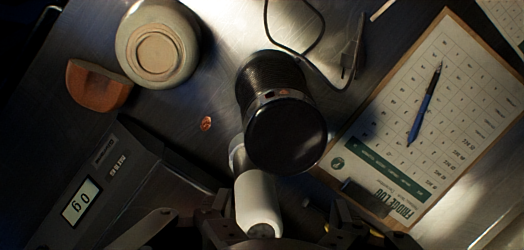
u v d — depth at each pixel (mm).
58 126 753
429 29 736
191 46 656
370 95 773
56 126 753
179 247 233
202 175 767
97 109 703
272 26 717
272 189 645
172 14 645
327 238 208
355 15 721
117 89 692
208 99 756
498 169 838
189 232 233
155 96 746
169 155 744
